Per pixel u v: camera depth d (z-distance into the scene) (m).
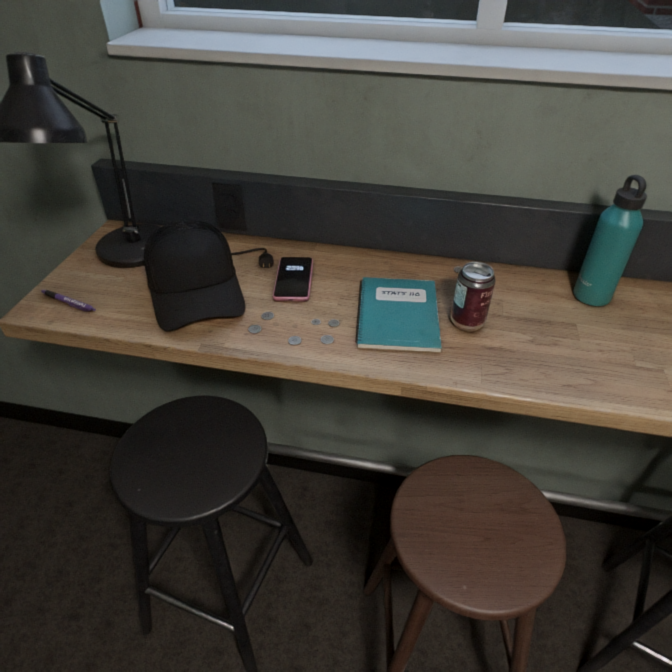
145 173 1.209
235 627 1.263
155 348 0.973
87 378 1.828
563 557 0.959
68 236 1.434
